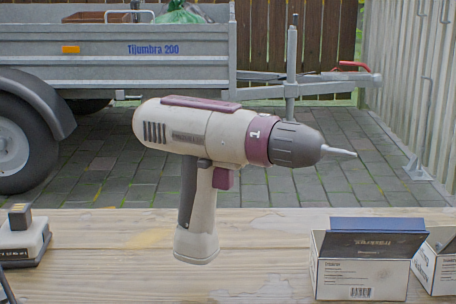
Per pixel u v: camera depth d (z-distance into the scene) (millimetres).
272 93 3028
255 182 2818
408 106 3092
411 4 3037
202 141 515
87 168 3003
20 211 644
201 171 542
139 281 608
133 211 776
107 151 3268
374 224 503
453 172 2471
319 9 3993
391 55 3450
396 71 3362
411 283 605
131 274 622
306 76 3312
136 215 764
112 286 599
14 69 2544
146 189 2731
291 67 3004
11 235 640
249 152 498
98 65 2591
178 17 2766
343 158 3158
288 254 664
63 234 711
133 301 573
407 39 3108
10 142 2572
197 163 530
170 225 735
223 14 3643
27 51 2570
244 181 2831
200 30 2525
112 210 779
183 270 630
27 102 2483
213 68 2607
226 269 632
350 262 558
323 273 564
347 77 3172
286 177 2882
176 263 644
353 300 575
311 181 2830
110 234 711
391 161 3110
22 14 3629
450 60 2530
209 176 545
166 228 727
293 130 485
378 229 500
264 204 2566
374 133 3605
